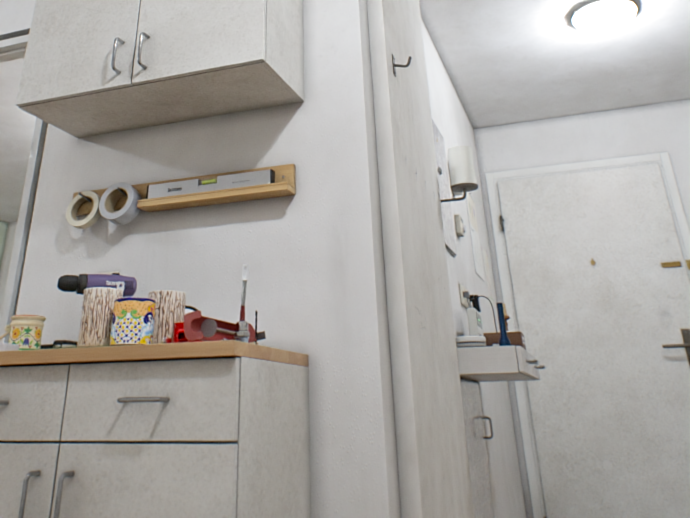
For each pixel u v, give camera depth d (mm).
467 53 3632
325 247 1835
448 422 2017
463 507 1999
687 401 3537
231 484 1286
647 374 3647
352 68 2042
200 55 1889
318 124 2002
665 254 3856
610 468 3532
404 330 1768
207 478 1305
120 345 1502
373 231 1820
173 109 2097
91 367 1490
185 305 1772
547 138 4394
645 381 3637
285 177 1947
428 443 1754
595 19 3199
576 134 4340
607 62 3739
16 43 2616
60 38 2115
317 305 1776
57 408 1477
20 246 2198
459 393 2251
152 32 1989
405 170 2092
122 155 2208
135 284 1899
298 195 1928
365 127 1944
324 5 2178
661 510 3389
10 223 6671
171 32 1963
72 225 2087
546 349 3864
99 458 1397
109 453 1394
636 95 4130
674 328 3692
